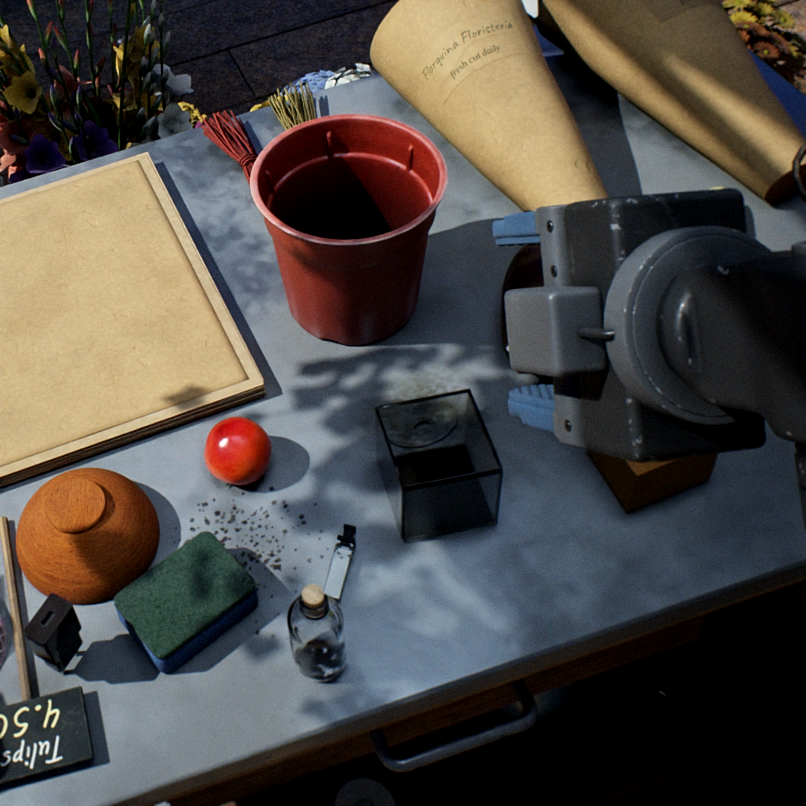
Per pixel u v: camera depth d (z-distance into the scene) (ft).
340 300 3.323
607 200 1.374
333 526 3.088
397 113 4.204
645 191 3.745
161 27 4.483
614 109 4.035
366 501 3.124
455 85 3.761
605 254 1.379
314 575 2.999
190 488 3.241
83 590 3.008
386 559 2.997
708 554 2.869
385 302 3.344
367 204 3.612
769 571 2.815
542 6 4.073
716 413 1.325
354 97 4.305
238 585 2.900
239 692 2.817
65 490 3.091
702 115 3.649
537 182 3.557
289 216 3.566
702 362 1.259
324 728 2.730
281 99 4.257
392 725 3.041
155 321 3.614
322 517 3.112
